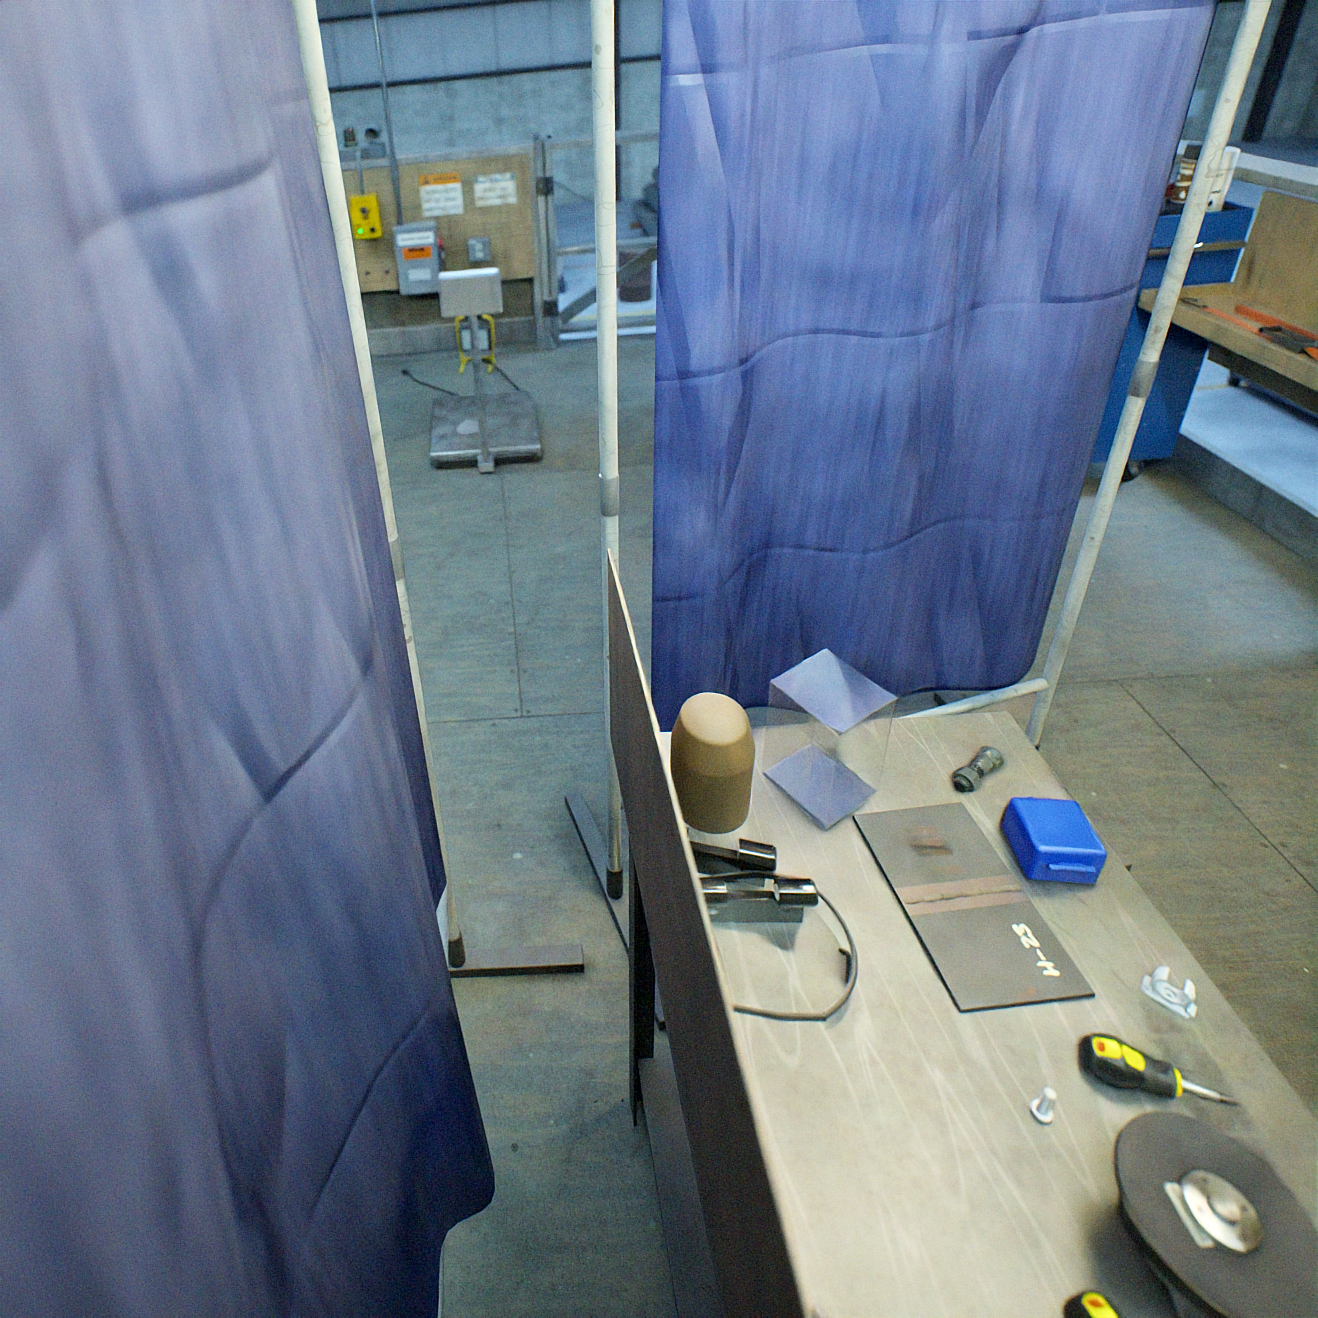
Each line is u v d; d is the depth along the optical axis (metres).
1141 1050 0.716
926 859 0.876
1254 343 2.126
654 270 15.026
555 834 1.893
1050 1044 0.726
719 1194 0.585
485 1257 1.275
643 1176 1.343
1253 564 2.452
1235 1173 0.588
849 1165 0.667
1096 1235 0.618
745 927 0.838
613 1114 1.419
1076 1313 0.568
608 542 1.313
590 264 15.689
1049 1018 0.744
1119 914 0.816
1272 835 1.736
